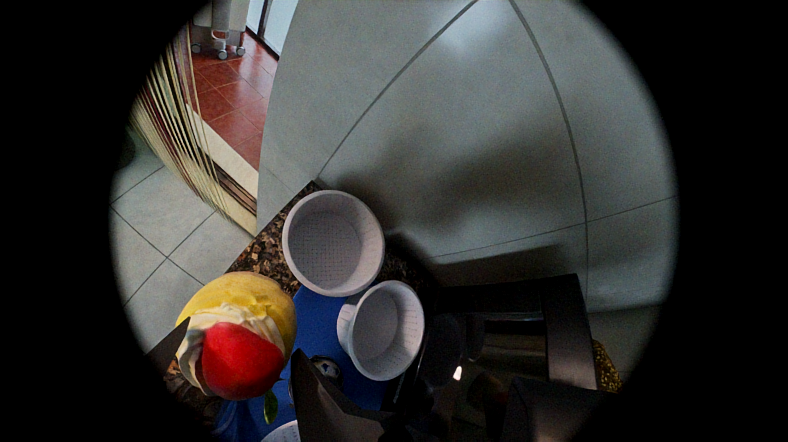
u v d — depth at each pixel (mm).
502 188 170
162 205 538
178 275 530
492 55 93
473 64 102
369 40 110
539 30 70
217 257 675
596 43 59
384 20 96
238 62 942
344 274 231
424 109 141
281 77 153
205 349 52
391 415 68
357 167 221
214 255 667
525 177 150
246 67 986
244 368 54
